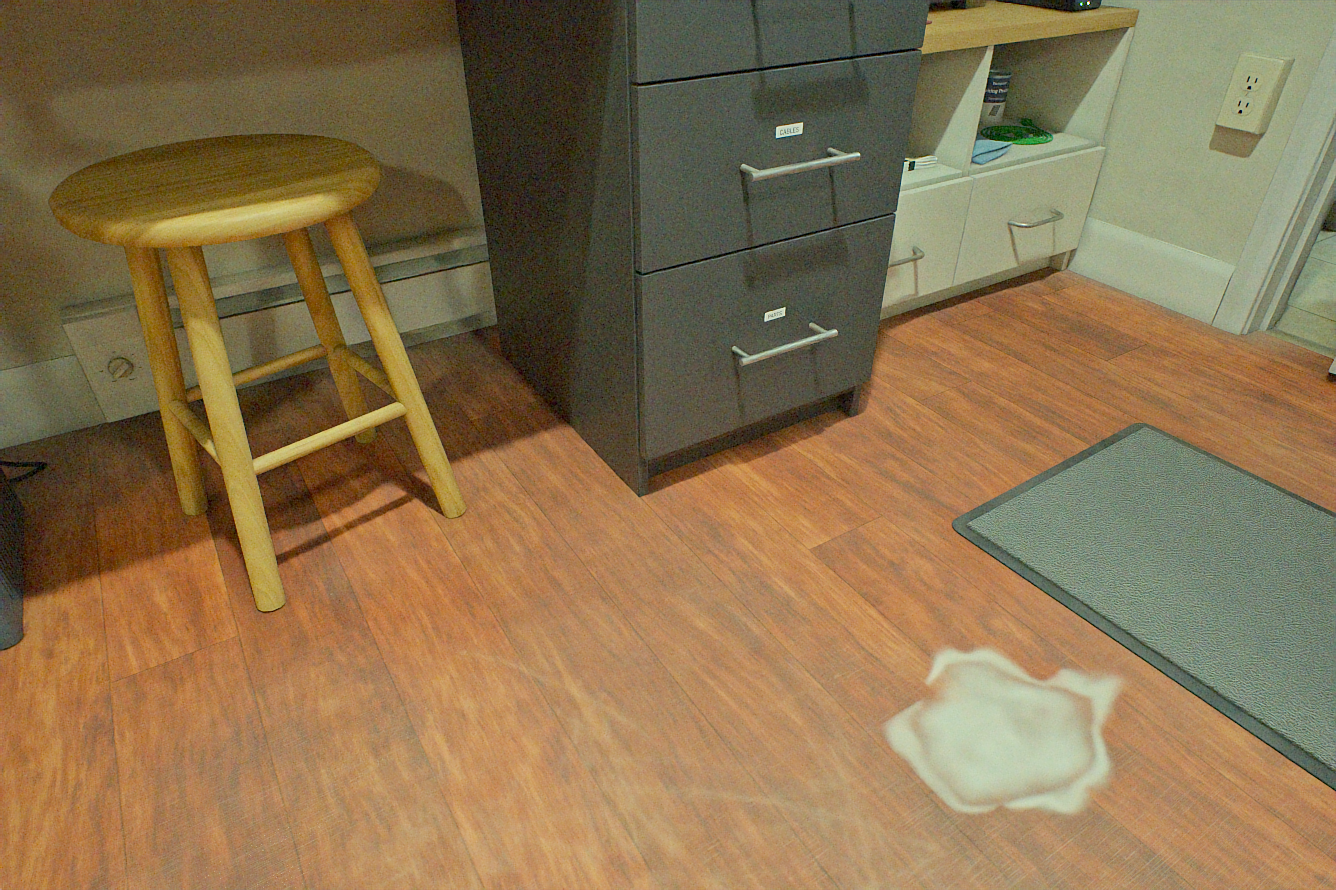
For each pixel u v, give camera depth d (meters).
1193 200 1.549
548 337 1.247
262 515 0.919
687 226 0.939
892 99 1.010
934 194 1.429
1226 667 0.890
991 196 1.513
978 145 1.527
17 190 1.105
